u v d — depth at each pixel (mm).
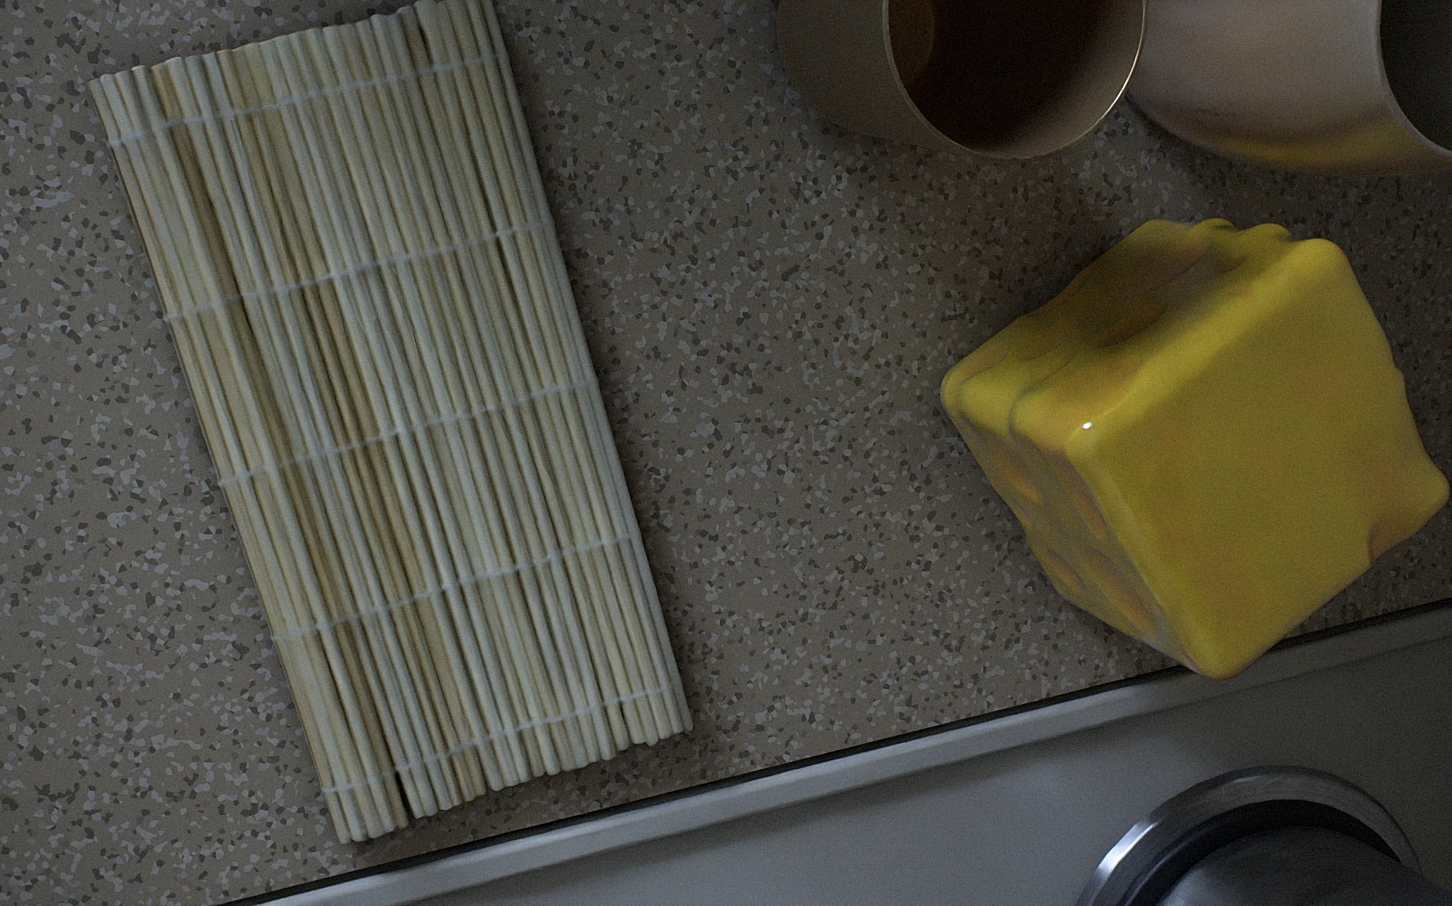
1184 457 527
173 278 522
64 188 516
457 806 584
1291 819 676
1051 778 656
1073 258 616
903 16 578
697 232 575
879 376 603
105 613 542
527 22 546
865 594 617
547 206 550
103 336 527
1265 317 526
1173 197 623
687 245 574
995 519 626
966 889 654
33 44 507
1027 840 658
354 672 558
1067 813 661
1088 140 609
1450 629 689
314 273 534
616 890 612
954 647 631
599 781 601
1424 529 681
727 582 601
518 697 578
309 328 535
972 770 645
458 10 528
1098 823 665
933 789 642
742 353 587
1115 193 616
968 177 599
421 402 552
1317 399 538
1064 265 615
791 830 628
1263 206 634
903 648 625
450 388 552
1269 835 663
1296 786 682
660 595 594
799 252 586
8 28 504
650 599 583
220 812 565
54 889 554
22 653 537
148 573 544
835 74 511
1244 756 679
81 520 535
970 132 531
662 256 573
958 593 627
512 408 558
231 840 567
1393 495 553
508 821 594
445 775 575
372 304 540
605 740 586
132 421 534
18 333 520
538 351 557
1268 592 546
